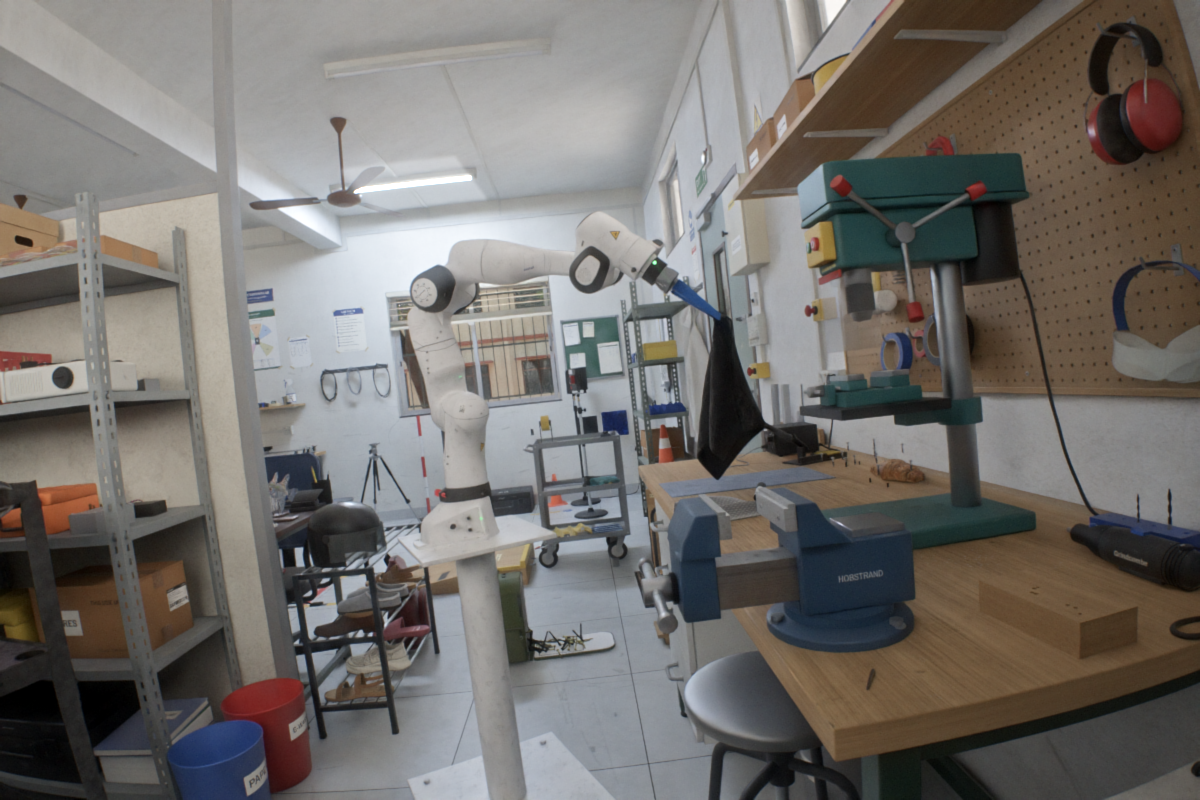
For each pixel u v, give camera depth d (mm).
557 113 4278
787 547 670
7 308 1924
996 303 1165
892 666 556
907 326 1513
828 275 965
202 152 3613
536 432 6144
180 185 4595
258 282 6003
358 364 6061
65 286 1821
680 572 629
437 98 3844
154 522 1677
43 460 1959
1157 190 766
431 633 3008
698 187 3659
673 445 4716
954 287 953
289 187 4890
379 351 6066
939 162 908
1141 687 481
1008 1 923
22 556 1962
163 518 1732
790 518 617
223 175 1963
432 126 4249
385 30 3015
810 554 633
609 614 3031
